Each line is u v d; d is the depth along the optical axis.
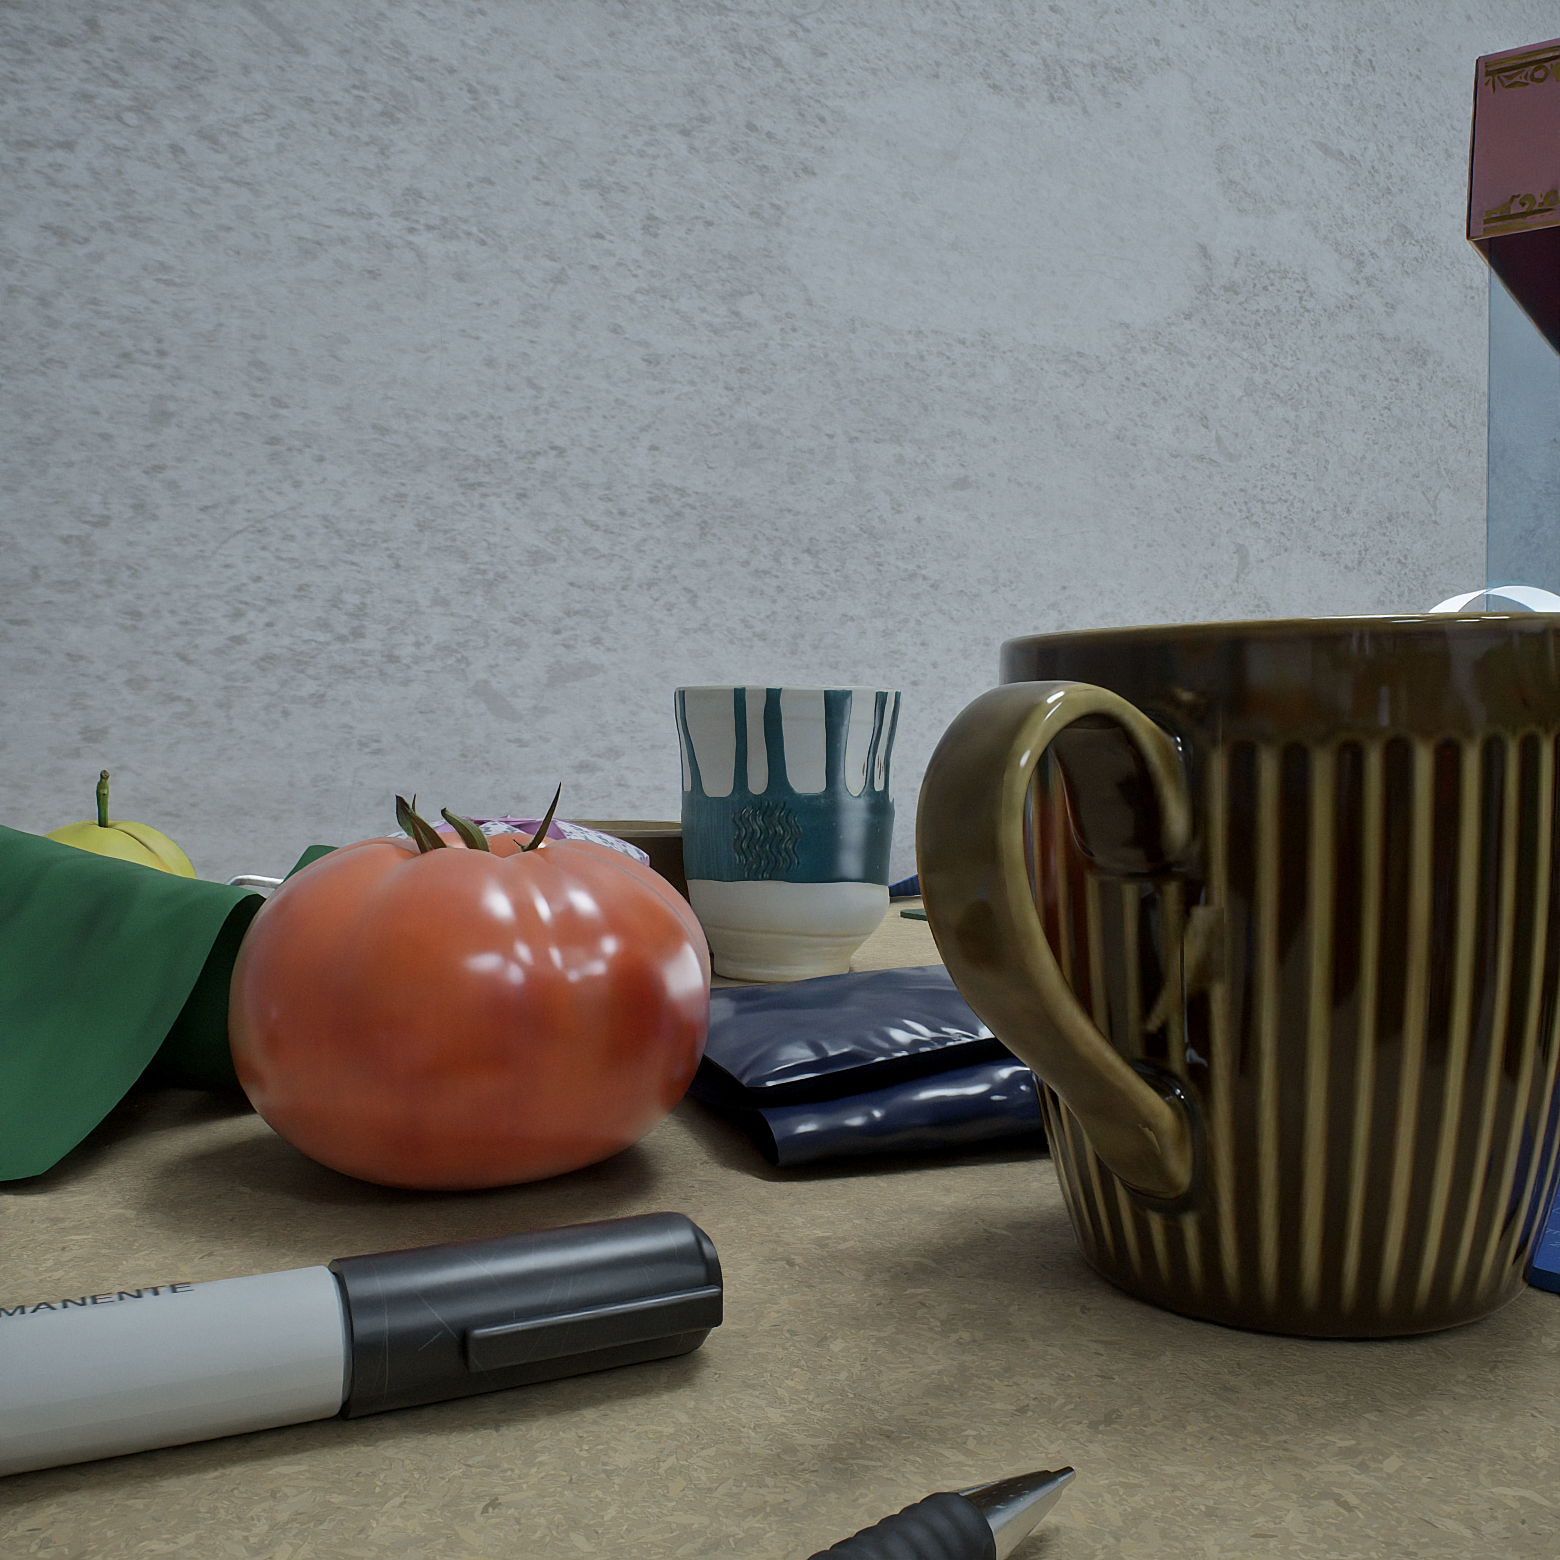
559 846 0.265
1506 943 0.181
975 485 0.893
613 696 0.736
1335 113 1.138
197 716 0.609
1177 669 0.185
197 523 0.608
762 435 0.791
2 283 0.560
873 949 0.589
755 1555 0.138
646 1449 0.160
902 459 0.855
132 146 0.589
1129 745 0.181
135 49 0.589
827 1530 0.143
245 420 0.620
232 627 0.618
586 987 0.236
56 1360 0.147
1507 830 0.180
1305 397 1.115
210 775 0.613
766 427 0.793
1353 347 1.157
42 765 0.572
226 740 0.617
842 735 0.484
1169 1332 0.195
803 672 0.811
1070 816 0.195
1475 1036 0.182
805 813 0.482
